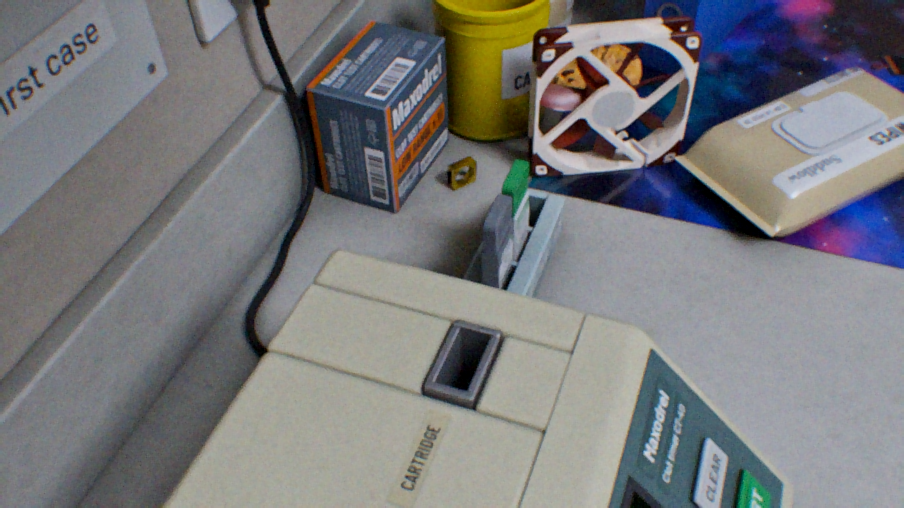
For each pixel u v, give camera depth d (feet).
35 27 1.338
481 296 1.355
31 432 1.481
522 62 2.234
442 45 2.171
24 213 1.428
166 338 1.800
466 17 2.129
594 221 2.172
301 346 1.294
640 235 2.133
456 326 1.301
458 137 2.422
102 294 1.591
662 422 1.257
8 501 1.469
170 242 1.732
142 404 1.775
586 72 2.117
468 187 2.274
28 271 1.467
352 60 2.109
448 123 2.422
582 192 2.241
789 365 1.849
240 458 1.164
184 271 1.803
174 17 1.673
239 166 1.910
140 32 1.567
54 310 1.549
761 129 2.147
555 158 2.245
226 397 1.826
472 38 2.171
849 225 2.132
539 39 2.061
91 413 1.624
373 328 1.315
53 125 1.420
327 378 1.252
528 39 2.199
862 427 1.739
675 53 2.055
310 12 2.172
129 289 1.643
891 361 1.850
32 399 1.464
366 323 1.322
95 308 1.570
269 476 1.144
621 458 1.174
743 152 2.094
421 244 2.130
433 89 2.198
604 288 2.014
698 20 2.446
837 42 2.691
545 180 2.278
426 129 2.230
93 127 1.509
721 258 2.072
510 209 1.786
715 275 2.034
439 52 2.166
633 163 2.287
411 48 2.140
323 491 1.126
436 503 1.110
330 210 2.224
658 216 2.178
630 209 2.199
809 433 1.732
